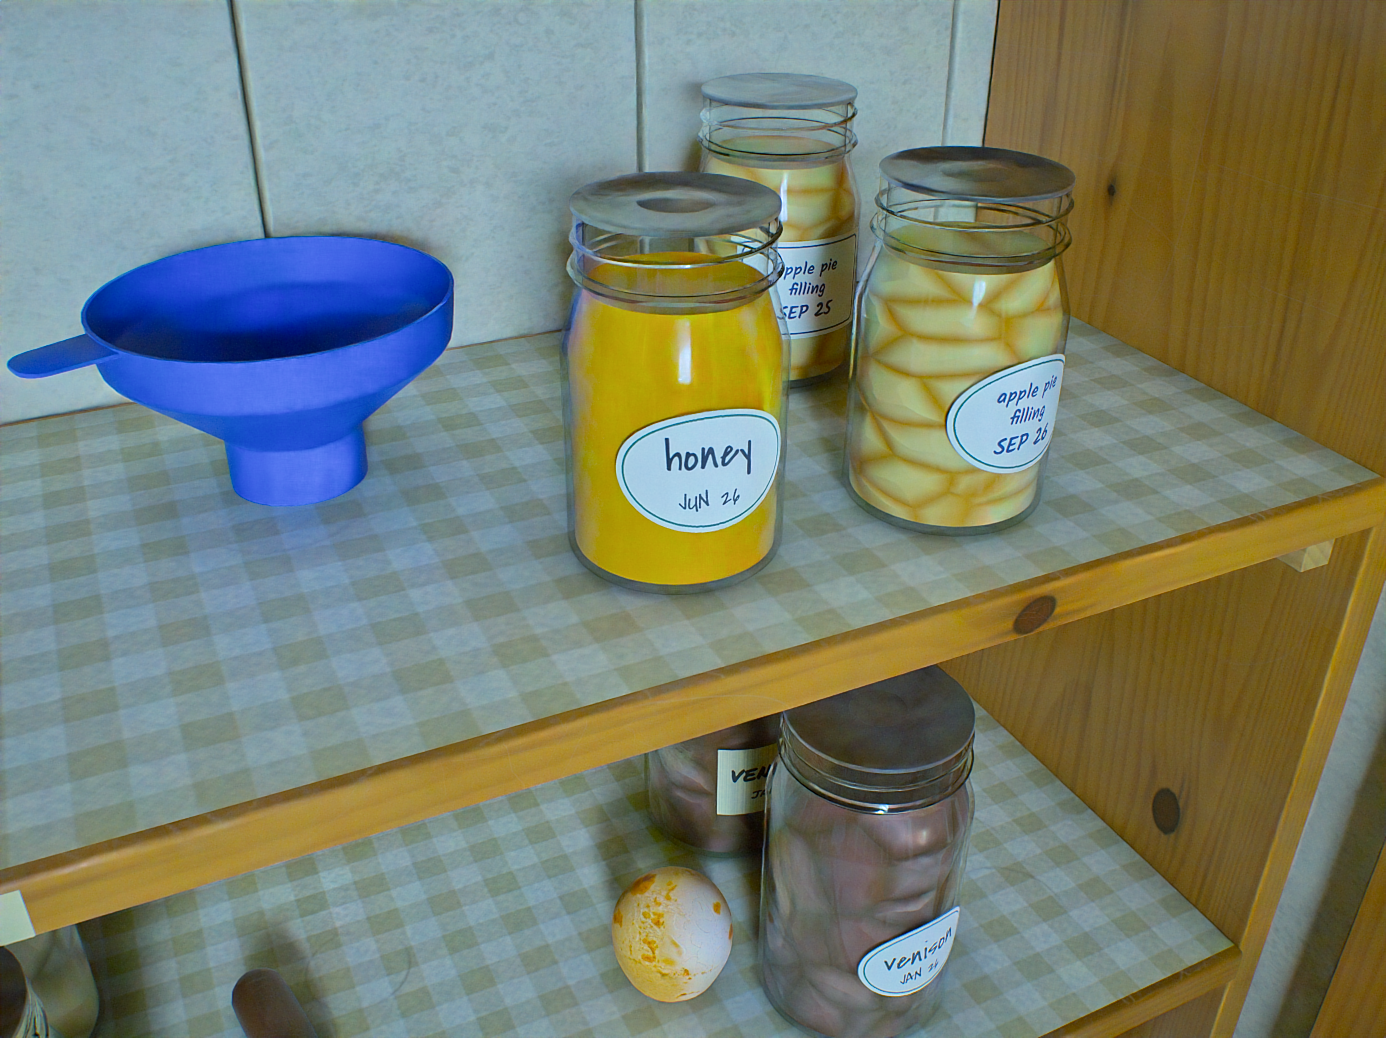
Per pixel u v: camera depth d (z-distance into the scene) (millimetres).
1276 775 629
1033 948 673
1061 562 474
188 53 534
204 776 368
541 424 568
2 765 370
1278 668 614
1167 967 663
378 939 673
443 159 603
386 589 453
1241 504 513
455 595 450
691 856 729
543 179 629
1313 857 673
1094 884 713
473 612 441
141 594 448
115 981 645
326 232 594
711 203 416
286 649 421
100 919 681
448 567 466
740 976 656
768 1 638
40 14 503
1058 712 779
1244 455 551
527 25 591
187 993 640
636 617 440
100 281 560
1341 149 523
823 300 580
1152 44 602
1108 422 577
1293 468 541
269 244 543
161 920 681
